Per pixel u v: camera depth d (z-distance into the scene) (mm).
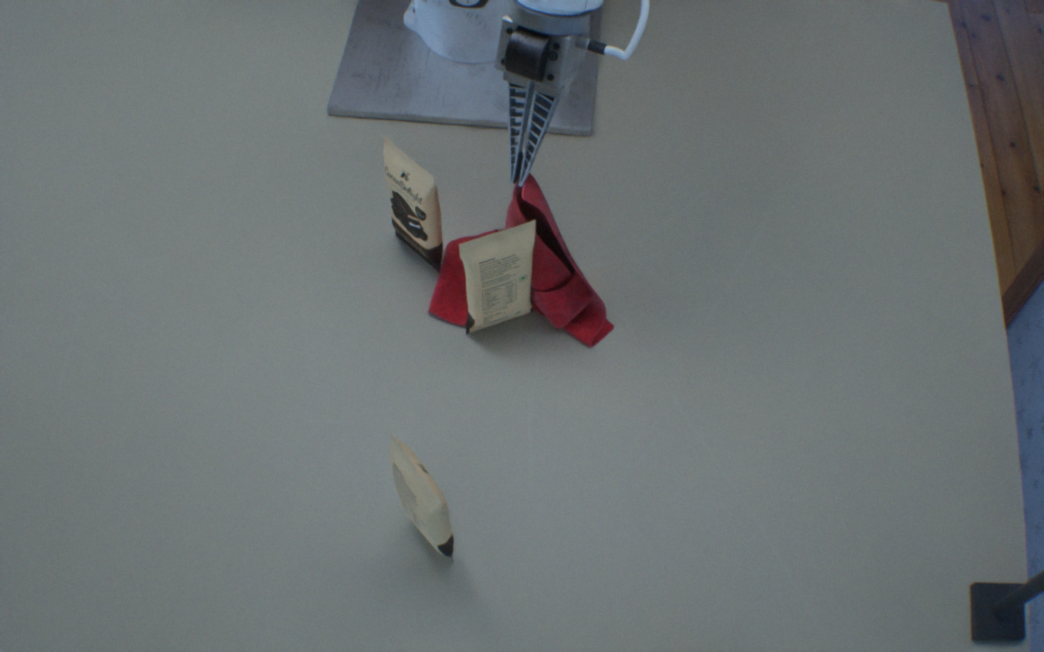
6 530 1019
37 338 1132
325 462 1068
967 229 1223
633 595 1004
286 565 1013
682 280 1180
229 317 1149
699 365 1128
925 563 1018
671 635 985
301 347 1132
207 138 1274
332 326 1145
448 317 1147
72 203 1225
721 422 1095
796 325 1153
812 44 1367
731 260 1194
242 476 1058
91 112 1297
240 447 1074
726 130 1288
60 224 1210
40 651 957
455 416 1095
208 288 1167
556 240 1108
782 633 985
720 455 1077
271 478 1058
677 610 997
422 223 1093
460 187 1238
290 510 1041
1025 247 2219
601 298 1167
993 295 1177
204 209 1221
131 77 1327
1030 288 1734
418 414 1096
